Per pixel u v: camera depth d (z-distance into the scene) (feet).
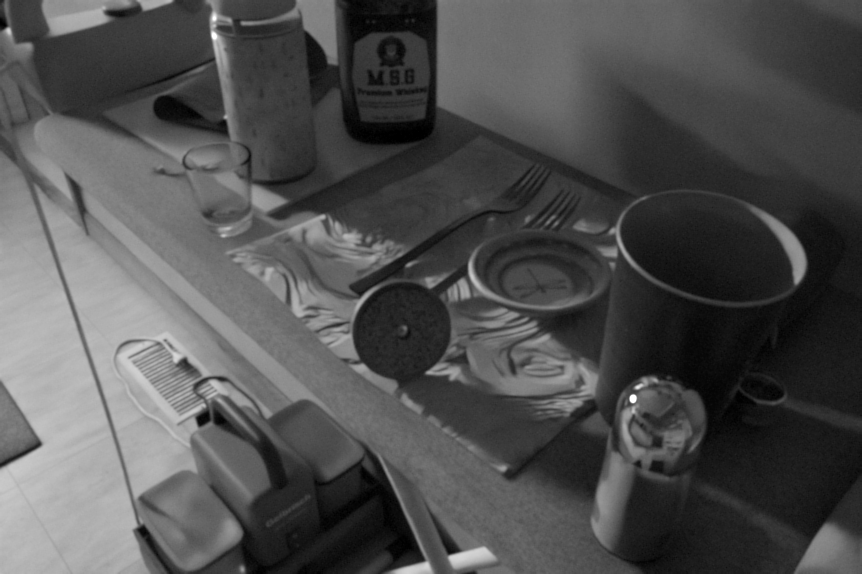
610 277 1.668
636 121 2.084
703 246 1.371
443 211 2.029
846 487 1.324
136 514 4.100
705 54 1.855
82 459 4.943
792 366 1.564
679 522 1.267
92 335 5.902
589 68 2.126
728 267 1.365
